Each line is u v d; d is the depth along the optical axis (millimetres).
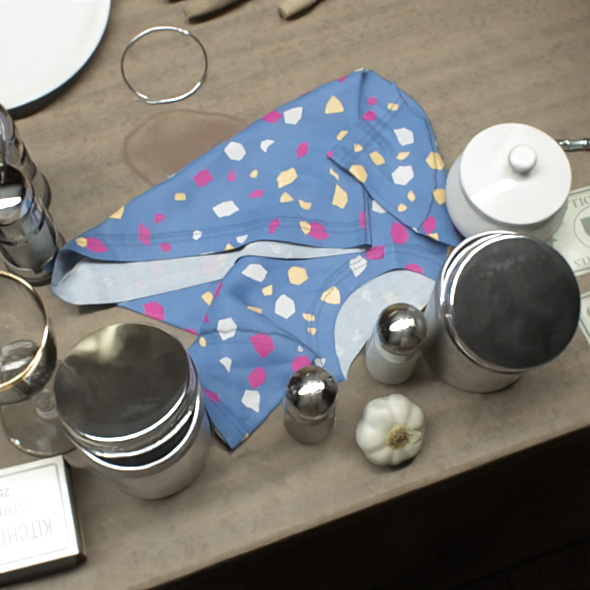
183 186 777
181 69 827
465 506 1455
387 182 789
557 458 1480
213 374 735
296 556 1429
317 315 754
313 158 788
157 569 693
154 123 810
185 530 702
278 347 729
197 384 631
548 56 834
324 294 759
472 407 733
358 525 1444
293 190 776
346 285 762
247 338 730
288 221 765
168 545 698
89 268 754
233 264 765
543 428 729
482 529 1444
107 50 832
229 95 819
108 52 832
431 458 721
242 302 735
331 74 827
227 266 765
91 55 831
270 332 730
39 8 838
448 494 1460
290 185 779
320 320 752
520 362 640
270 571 1422
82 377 627
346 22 844
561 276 647
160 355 629
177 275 762
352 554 1431
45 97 817
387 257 766
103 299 748
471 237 670
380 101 812
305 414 649
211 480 714
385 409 691
